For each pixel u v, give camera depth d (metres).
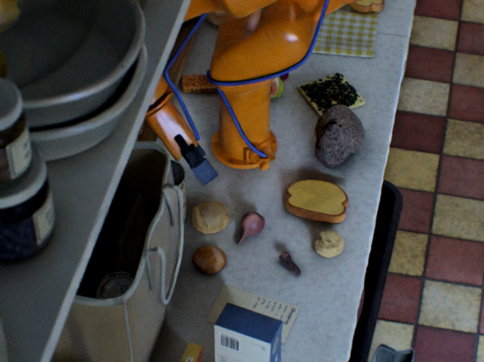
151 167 2.126
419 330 3.122
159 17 1.414
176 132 2.131
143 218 2.132
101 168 1.247
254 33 2.130
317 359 2.104
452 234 3.346
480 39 3.920
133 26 1.259
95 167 1.248
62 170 1.245
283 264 2.250
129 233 2.085
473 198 3.442
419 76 3.794
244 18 2.233
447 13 4.012
